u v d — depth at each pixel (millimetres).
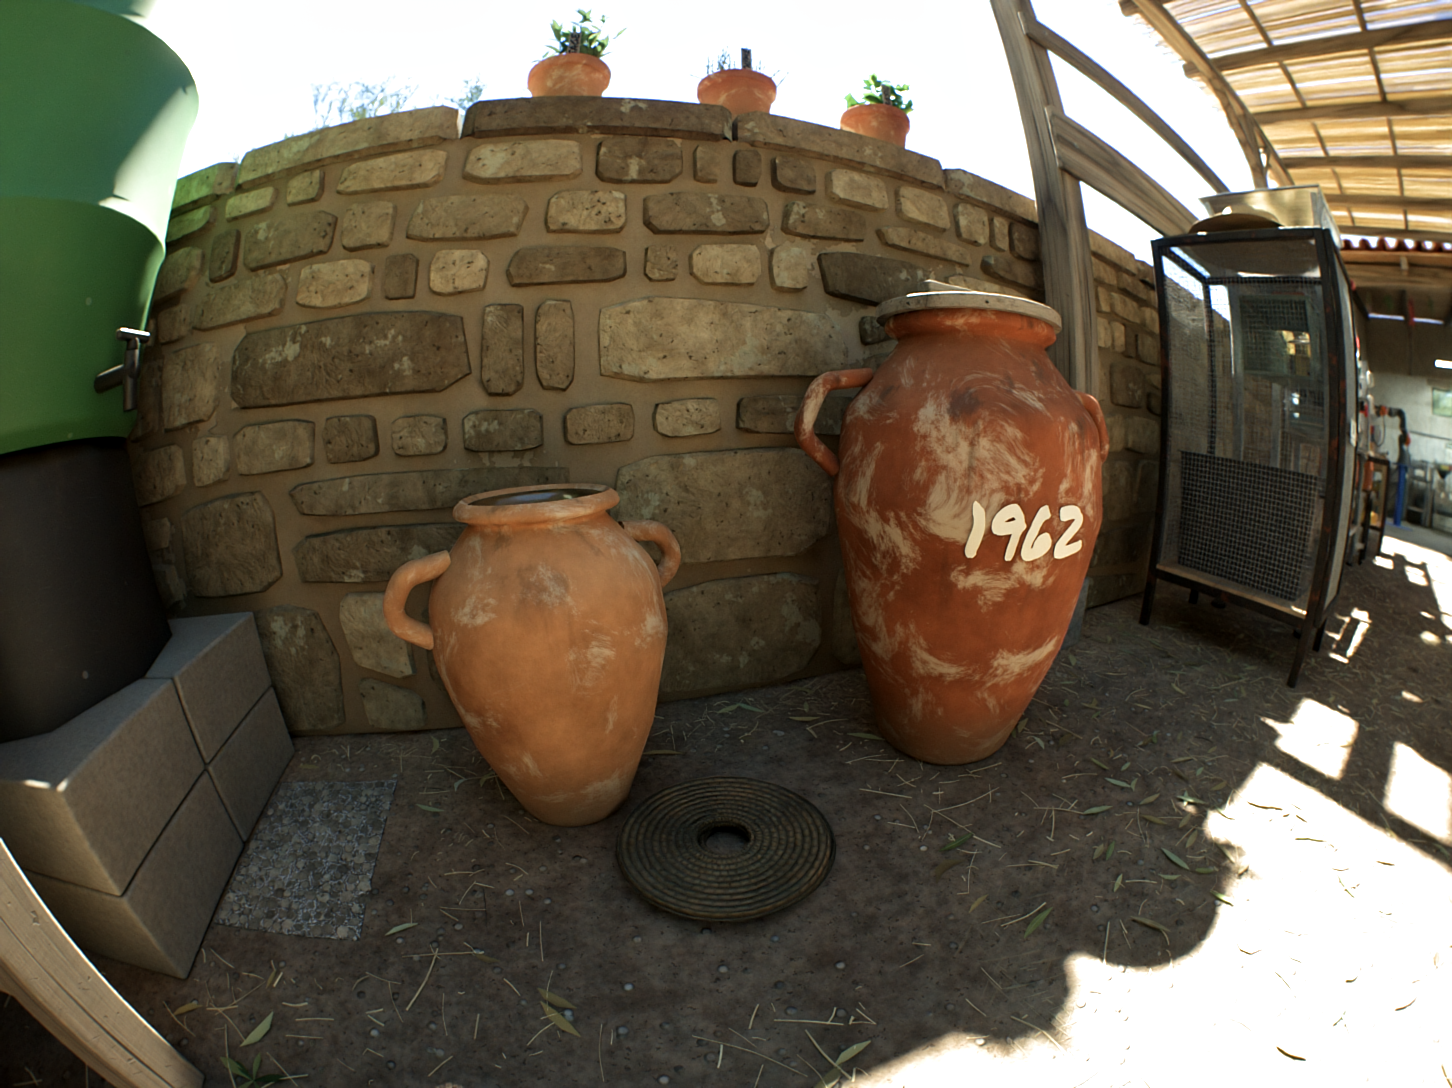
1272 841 395
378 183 569
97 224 181
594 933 458
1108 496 1272
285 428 617
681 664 931
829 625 1033
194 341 515
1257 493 848
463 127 595
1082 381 944
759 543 923
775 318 846
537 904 488
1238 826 451
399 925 413
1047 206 885
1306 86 782
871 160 814
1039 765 704
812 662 1039
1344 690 645
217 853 369
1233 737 644
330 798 587
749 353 845
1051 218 887
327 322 603
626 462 840
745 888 501
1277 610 777
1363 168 926
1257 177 1338
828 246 861
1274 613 786
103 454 312
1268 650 916
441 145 599
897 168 833
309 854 468
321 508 665
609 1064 304
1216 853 423
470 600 492
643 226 754
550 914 476
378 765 695
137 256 272
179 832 309
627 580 557
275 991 263
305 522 674
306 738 726
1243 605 873
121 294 266
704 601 920
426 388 690
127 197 210
